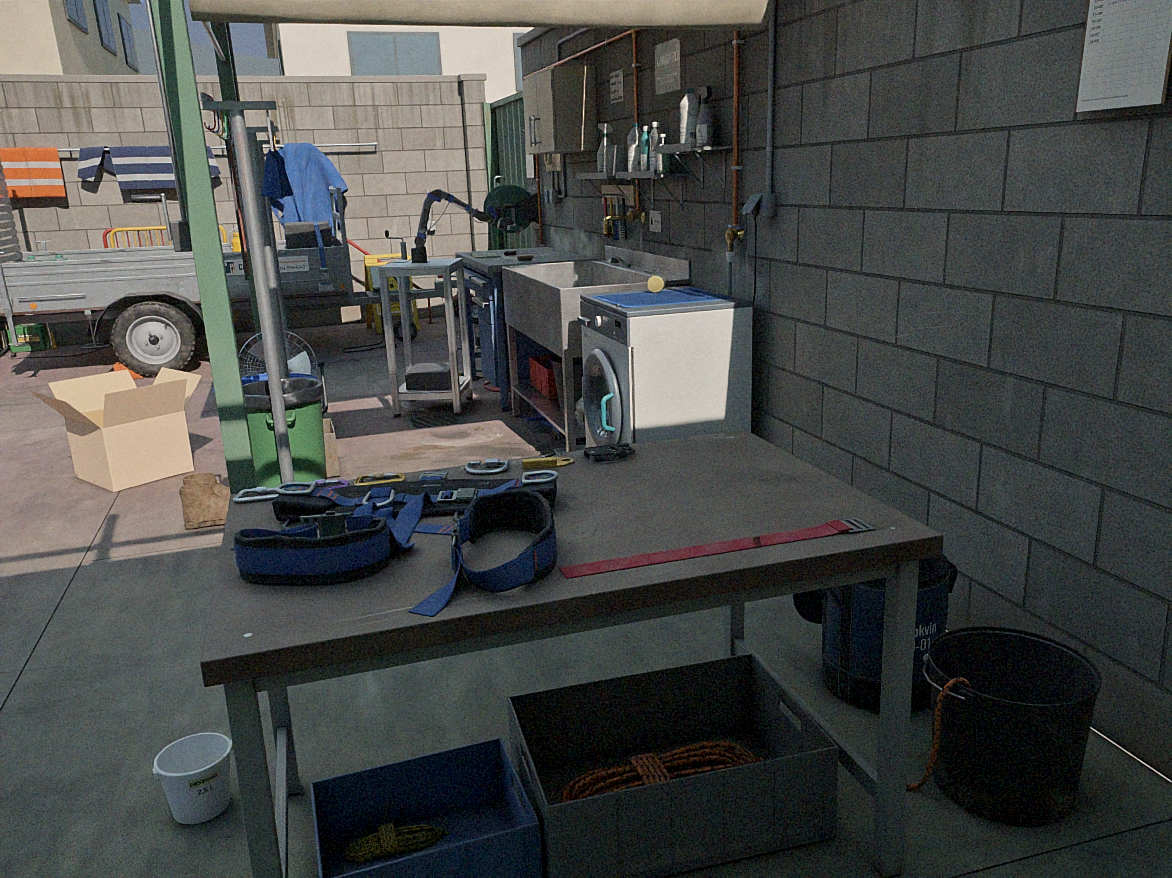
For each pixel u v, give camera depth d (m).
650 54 4.407
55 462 4.864
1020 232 2.314
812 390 3.342
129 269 6.857
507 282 5.096
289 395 3.341
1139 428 2.054
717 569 1.510
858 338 3.029
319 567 1.498
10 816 2.133
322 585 1.512
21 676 2.737
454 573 1.536
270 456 3.400
